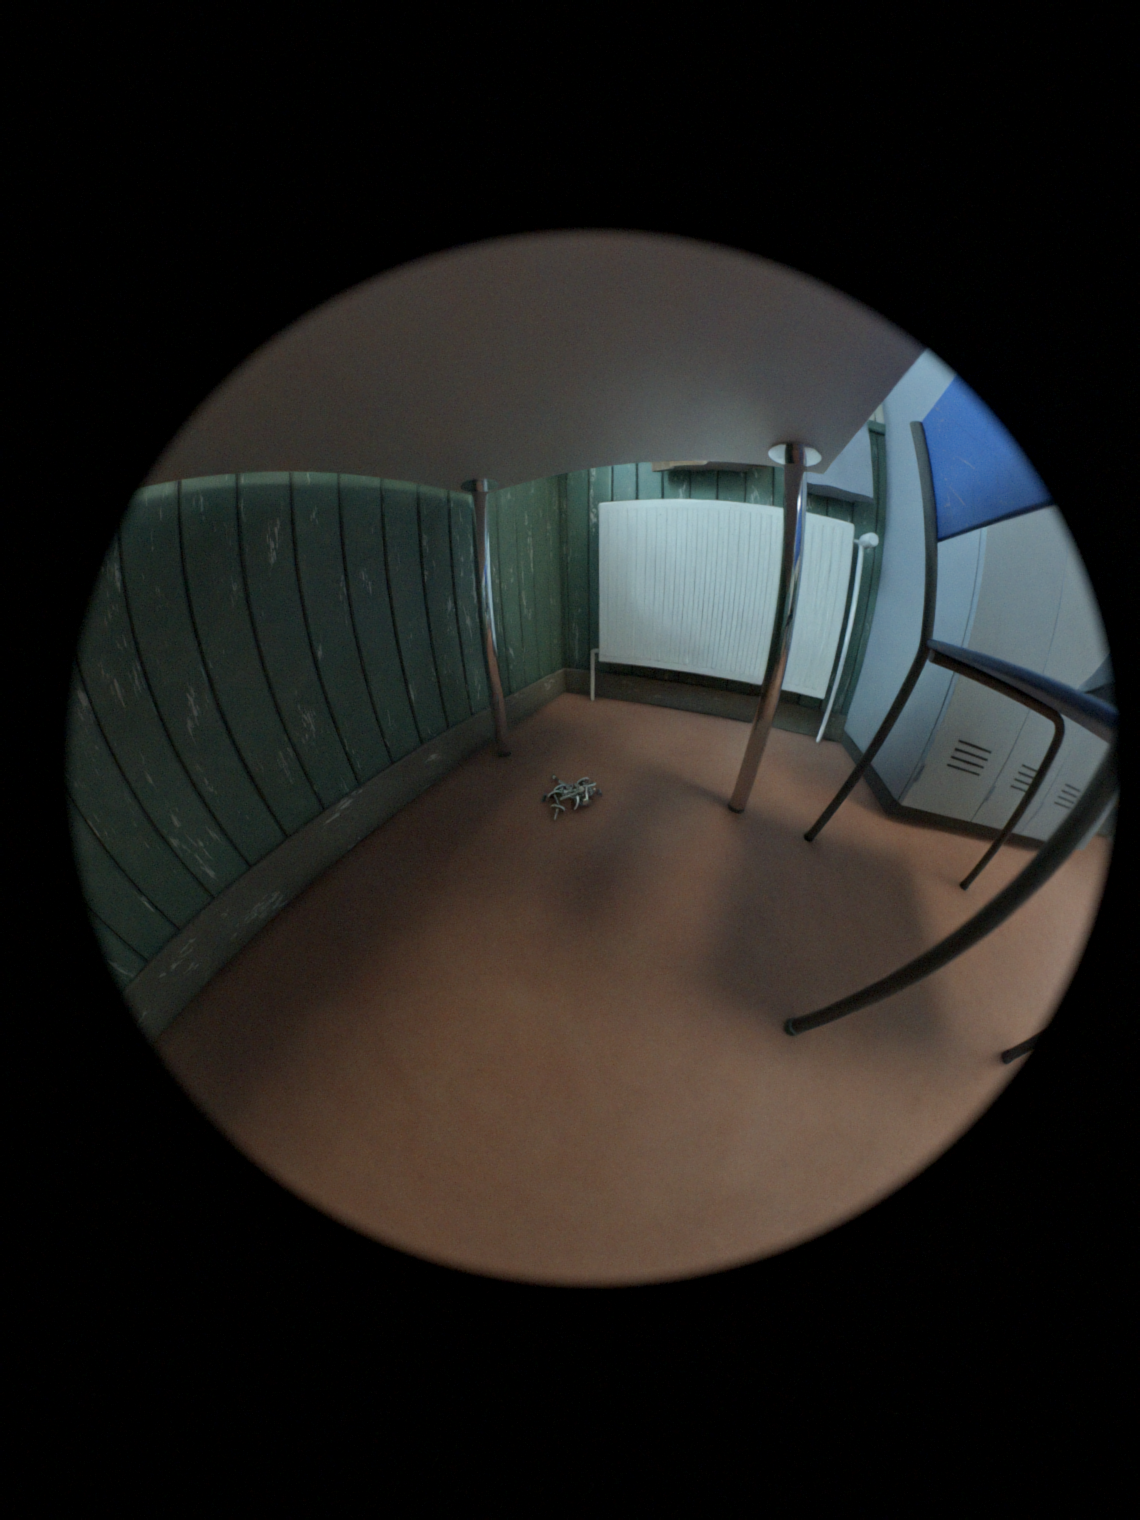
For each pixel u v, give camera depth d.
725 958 0.336
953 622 0.306
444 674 0.676
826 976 0.277
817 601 0.682
